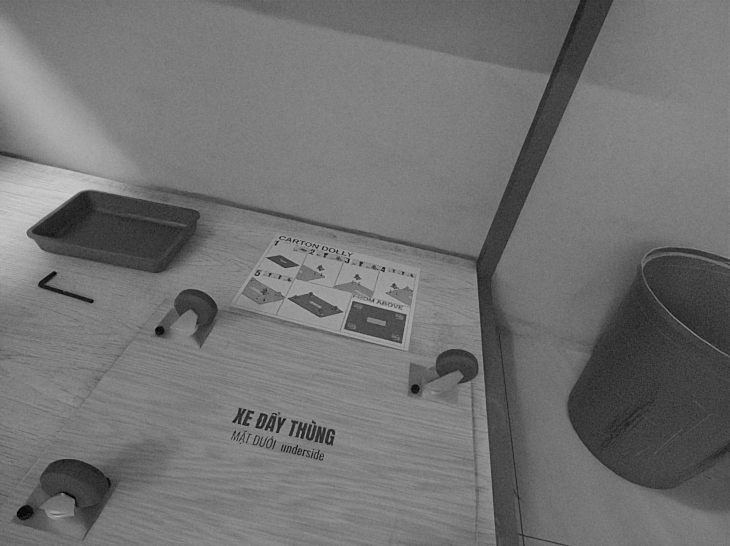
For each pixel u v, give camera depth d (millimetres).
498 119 672
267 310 614
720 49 576
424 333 630
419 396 519
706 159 663
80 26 680
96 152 815
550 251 800
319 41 642
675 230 739
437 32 613
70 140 807
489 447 519
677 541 656
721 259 712
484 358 629
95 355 514
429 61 637
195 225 709
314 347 554
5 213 683
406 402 513
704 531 675
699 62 589
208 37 662
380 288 690
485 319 694
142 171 825
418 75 651
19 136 818
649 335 603
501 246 733
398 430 483
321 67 664
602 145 673
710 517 695
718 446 603
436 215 789
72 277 603
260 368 516
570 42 541
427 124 693
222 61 680
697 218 721
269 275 671
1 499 386
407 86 662
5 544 348
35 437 432
